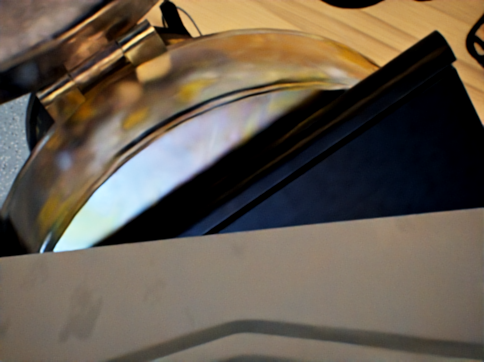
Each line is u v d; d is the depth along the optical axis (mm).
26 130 188
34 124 186
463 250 86
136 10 147
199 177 140
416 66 139
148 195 139
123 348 76
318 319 77
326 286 82
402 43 508
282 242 91
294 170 140
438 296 78
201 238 94
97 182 137
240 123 139
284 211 142
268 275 85
